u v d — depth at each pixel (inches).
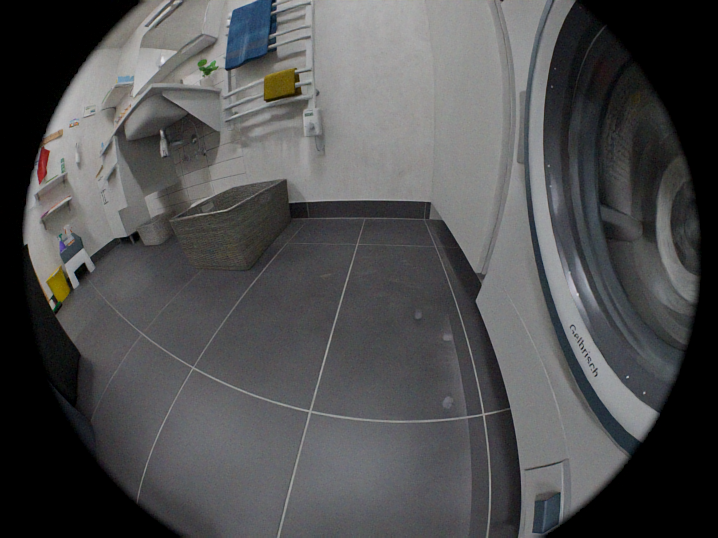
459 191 20.75
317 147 33.12
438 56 18.66
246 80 25.79
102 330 11.02
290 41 19.35
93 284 19.74
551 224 6.20
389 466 7.10
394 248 29.00
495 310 13.55
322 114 30.01
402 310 18.62
